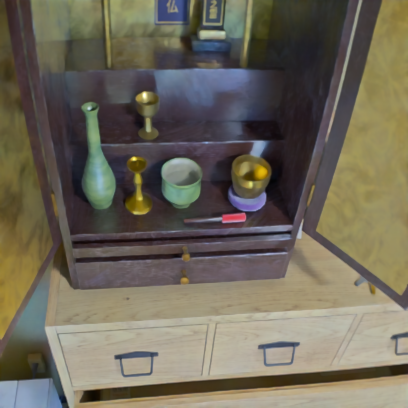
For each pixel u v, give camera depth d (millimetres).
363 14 514
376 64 534
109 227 755
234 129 816
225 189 834
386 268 675
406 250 630
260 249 806
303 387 988
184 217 780
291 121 763
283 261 819
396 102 538
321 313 844
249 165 804
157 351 876
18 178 566
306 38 664
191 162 786
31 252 639
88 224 757
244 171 809
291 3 711
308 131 689
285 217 791
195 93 787
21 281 623
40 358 1599
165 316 808
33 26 498
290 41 737
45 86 572
